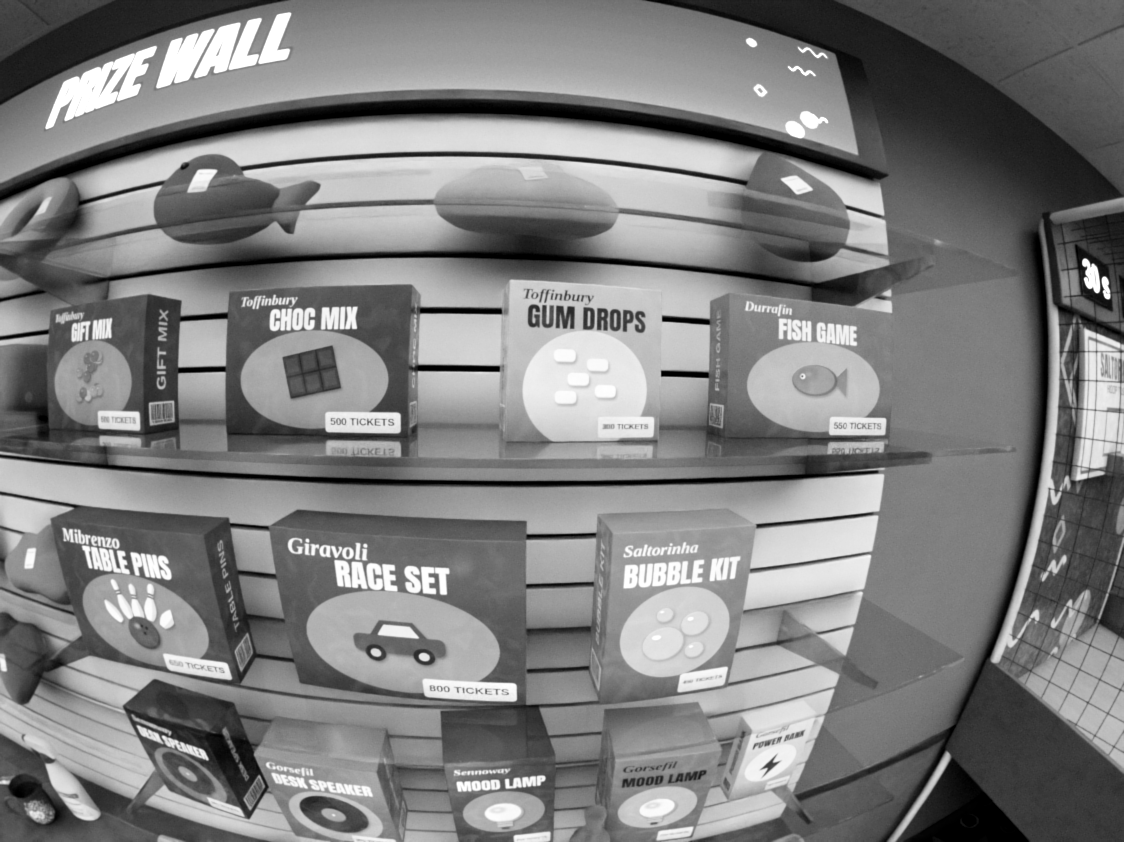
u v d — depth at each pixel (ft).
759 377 1.604
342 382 1.398
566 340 1.411
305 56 1.609
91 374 1.186
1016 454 2.698
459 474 1.988
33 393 1.389
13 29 0.995
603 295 1.423
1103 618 3.115
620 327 1.443
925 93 2.344
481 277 1.929
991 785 2.163
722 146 2.017
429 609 1.469
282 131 1.727
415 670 1.487
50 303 1.585
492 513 2.021
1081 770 1.373
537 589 2.080
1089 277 2.407
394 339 1.409
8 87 1.316
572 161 1.983
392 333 1.407
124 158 1.581
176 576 1.299
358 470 1.927
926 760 2.994
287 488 1.888
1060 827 1.224
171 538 1.289
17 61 1.278
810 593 2.296
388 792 1.493
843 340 1.611
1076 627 3.040
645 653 1.529
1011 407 2.644
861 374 1.626
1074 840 1.006
